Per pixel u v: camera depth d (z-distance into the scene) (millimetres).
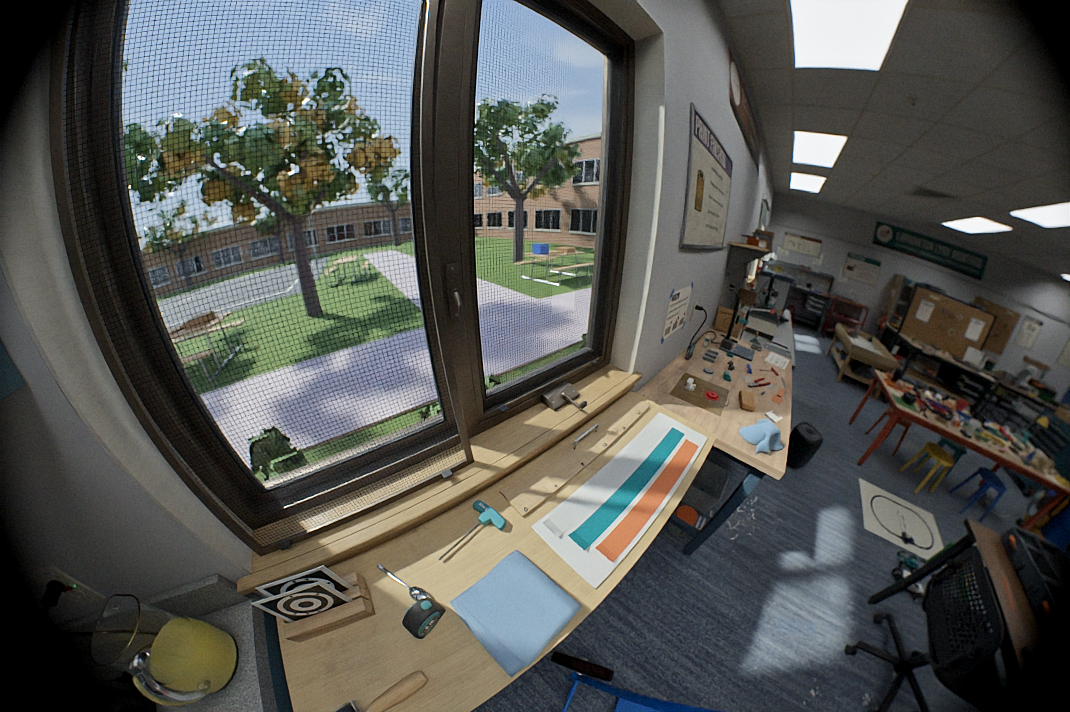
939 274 1789
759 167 1983
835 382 2356
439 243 426
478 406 626
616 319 929
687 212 825
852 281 3351
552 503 539
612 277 832
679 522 1018
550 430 676
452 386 475
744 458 693
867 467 1150
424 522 462
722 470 1492
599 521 489
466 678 199
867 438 1416
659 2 382
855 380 2348
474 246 510
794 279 4388
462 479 517
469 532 449
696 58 591
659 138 608
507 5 291
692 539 978
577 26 397
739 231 1726
